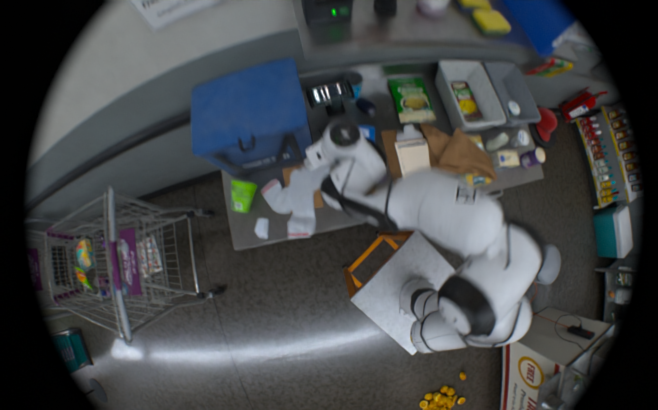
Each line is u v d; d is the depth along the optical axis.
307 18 0.426
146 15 0.359
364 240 1.762
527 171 0.915
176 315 1.698
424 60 0.856
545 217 1.775
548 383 0.827
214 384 1.639
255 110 0.636
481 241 0.284
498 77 0.937
